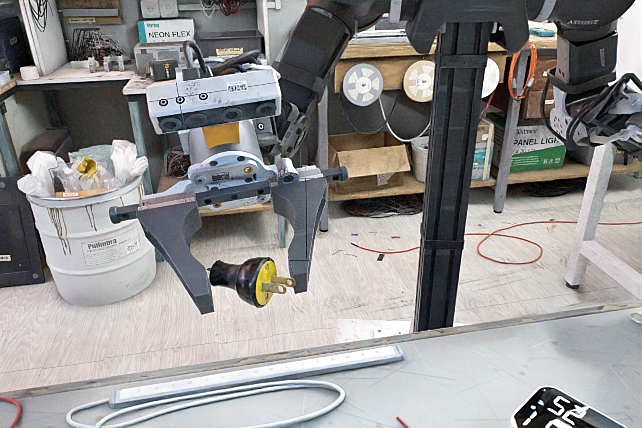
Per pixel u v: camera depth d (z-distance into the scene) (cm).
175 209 35.6
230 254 232.9
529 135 267.0
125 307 197.5
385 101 296.9
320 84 64.6
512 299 198.2
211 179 37.3
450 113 71.4
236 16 261.4
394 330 108.4
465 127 73.0
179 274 35.0
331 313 192.0
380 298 200.2
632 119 58.3
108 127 272.9
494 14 63.0
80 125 269.6
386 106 298.3
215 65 42.3
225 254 233.0
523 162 273.6
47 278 217.1
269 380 52.4
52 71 227.9
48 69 222.9
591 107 66.2
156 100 33.8
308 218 35.3
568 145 74.5
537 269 217.4
